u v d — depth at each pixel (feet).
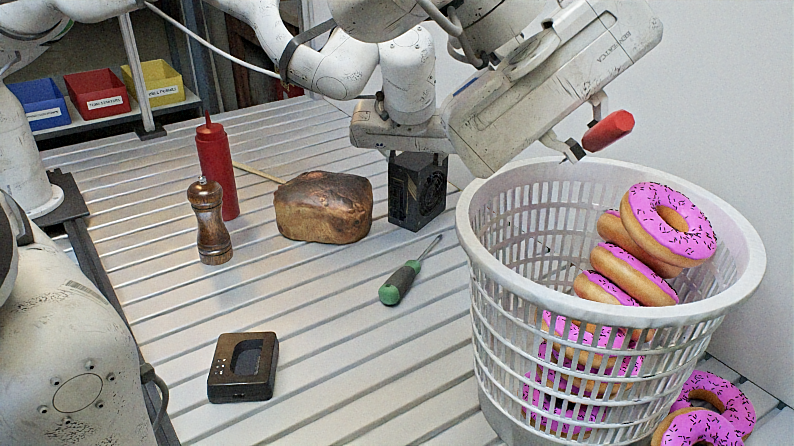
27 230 1.518
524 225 3.618
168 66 7.295
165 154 4.483
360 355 2.781
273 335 2.738
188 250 3.469
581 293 2.258
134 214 3.789
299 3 5.058
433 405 2.543
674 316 1.684
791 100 2.199
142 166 4.332
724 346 2.725
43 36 3.051
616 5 1.663
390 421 2.474
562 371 1.939
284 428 2.445
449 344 2.842
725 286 2.067
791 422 2.489
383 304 3.079
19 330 1.270
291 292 3.157
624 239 2.184
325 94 2.745
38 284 1.378
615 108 2.831
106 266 3.342
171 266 3.343
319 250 3.472
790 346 2.473
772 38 2.192
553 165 2.472
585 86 1.739
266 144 4.632
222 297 3.123
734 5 2.266
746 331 2.613
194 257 3.413
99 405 1.359
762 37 2.218
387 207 3.868
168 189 4.051
